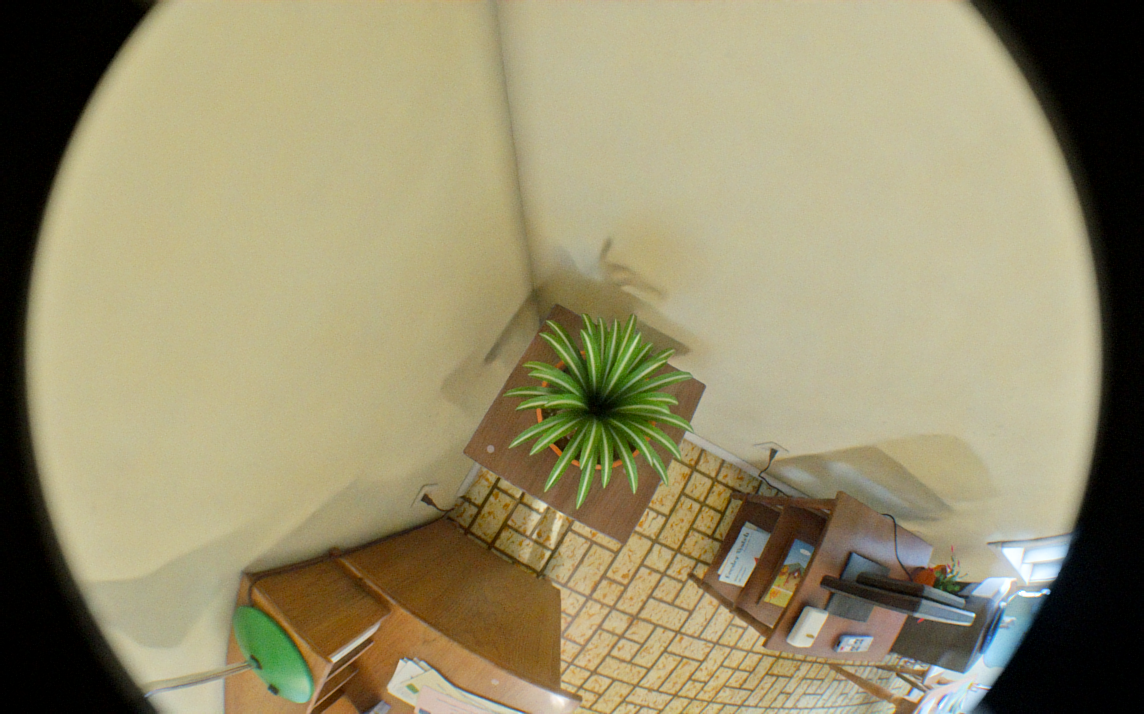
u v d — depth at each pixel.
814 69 0.145
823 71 0.141
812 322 0.395
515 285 0.708
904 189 0.168
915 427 0.382
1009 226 0.082
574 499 0.515
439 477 0.855
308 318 0.260
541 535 1.140
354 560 0.483
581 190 0.442
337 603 0.339
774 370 0.552
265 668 0.163
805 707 0.760
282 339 0.238
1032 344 0.101
